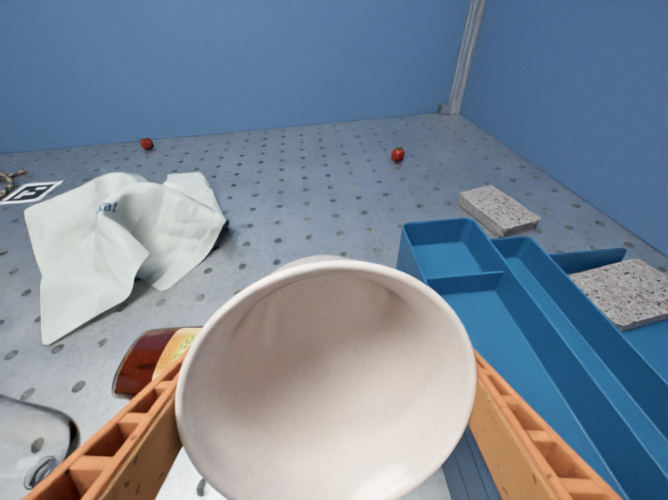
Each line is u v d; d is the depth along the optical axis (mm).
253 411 99
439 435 88
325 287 127
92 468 55
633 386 215
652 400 203
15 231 509
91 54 671
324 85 773
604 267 341
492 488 150
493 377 82
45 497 51
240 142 768
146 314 357
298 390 121
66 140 792
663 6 355
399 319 112
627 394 219
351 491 90
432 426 90
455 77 788
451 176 571
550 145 540
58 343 333
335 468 95
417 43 732
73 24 633
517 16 583
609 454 160
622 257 348
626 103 406
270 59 718
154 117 778
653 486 139
